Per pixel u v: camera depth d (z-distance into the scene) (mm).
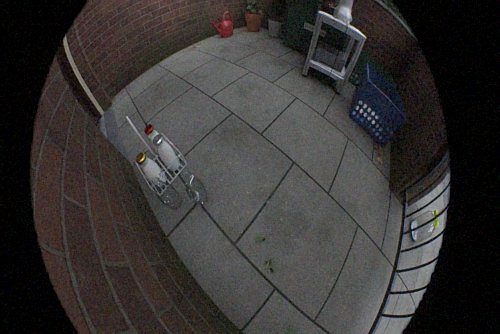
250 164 645
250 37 1448
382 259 417
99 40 555
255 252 488
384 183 591
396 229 466
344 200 562
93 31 440
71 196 134
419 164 331
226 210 557
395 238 446
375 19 570
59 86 133
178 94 899
